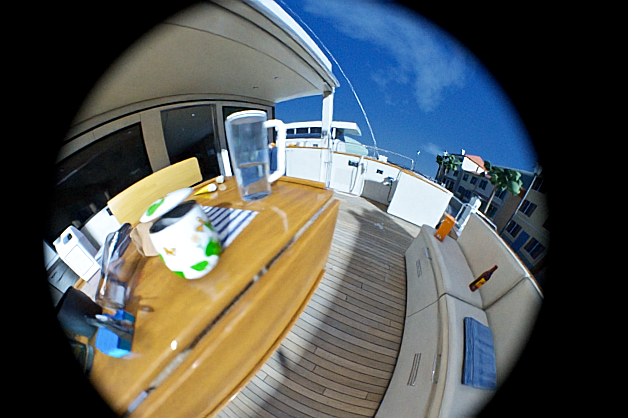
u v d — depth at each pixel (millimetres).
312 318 688
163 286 118
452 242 537
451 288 287
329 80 922
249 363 209
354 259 1056
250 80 807
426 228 701
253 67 532
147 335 53
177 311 97
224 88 826
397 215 1625
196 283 136
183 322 90
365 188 2114
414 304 537
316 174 2103
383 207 1926
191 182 1037
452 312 205
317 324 656
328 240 449
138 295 87
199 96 729
